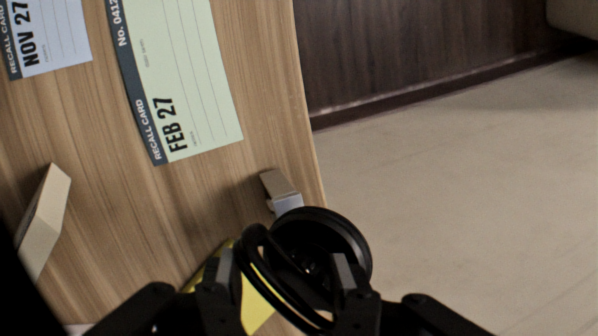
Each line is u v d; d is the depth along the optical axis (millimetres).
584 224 683
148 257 256
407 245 648
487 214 729
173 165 272
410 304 140
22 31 189
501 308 514
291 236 195
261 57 311
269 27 313
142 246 253
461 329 126
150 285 107
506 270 589
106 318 77
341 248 196
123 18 241
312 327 146
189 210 281
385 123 1095
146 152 258
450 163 903
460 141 997
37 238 146
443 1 1324
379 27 1210
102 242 230
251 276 145
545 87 1294
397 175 858
